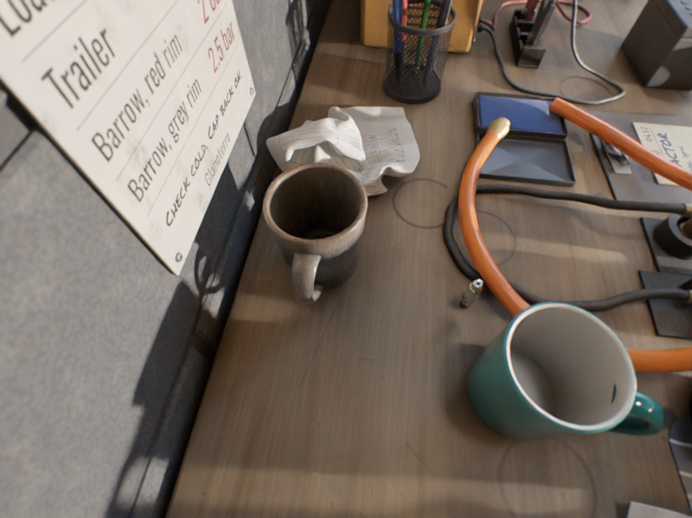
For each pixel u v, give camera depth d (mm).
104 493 210
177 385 288
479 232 354
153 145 214
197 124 261
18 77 131
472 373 289
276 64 430
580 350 257
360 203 296
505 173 421
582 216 392
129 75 188
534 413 207
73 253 172
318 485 269
